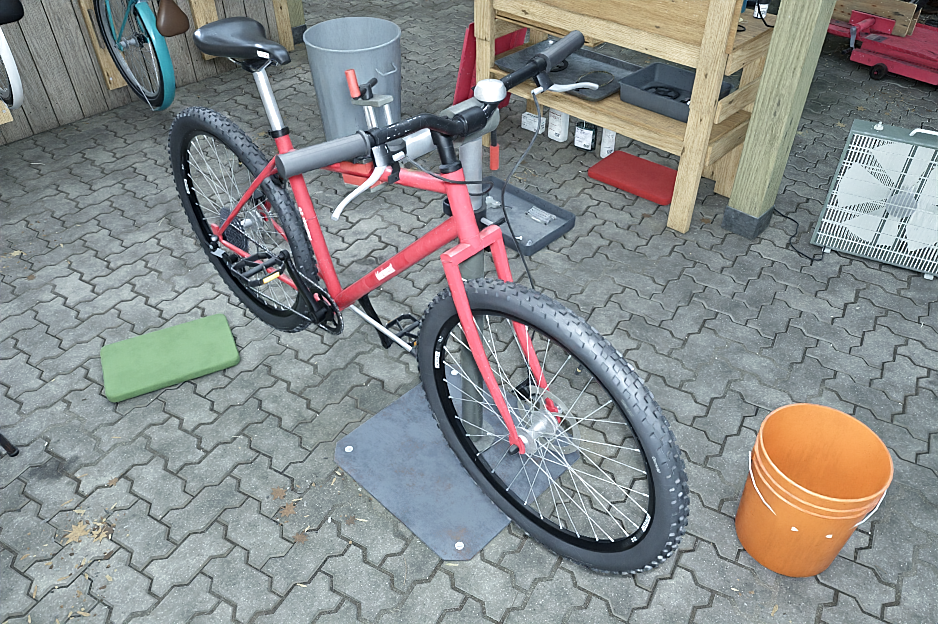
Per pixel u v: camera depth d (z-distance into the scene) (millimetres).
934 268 2833
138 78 4179
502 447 2231
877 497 1699
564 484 2135
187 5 4192
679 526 1229
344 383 2458
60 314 2755
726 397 2387
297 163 959
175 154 2046
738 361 2516
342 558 1955
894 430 2272
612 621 1813
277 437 2281
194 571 1932
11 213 3309
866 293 2793
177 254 3046
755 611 1829
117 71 4040
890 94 4178
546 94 3345
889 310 2719
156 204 3360
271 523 2041
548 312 1203
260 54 1446
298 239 1761
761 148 2851
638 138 3097
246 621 1824
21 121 3840
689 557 1945
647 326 2663
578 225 3178
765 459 1748
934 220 2806
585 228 3160
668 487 1184
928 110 4008
